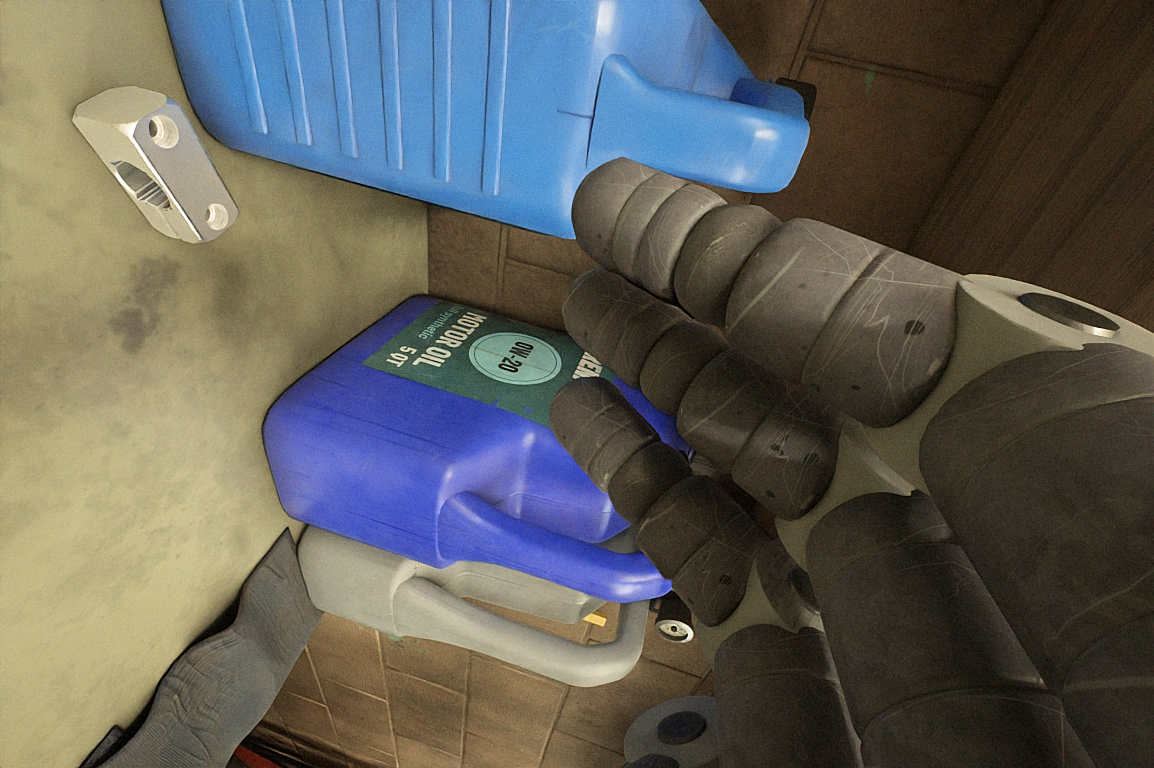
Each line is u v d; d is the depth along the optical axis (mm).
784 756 52
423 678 1075
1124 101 209
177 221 201
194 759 329
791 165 181
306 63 186
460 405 334
